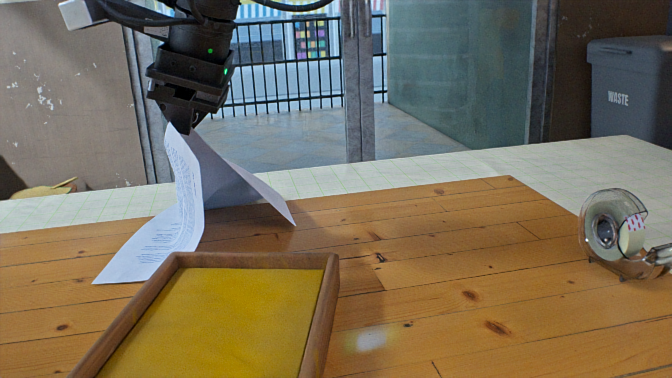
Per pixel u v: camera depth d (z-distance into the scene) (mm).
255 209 694
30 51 2135
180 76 492
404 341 417
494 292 477
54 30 2131
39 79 2176
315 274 479
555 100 2729
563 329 420
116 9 504
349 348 413
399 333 428
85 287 521
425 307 461
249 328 405
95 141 2304
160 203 739
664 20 2722
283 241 599
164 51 487
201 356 375
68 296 505
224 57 524
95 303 491
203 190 668
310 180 800
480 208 661
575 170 785
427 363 391
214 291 459
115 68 2229
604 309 442
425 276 511
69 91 2217
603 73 2450
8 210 742
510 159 850
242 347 383
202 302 443
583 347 397
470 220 628
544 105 2748
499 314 445
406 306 464
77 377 343
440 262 535
